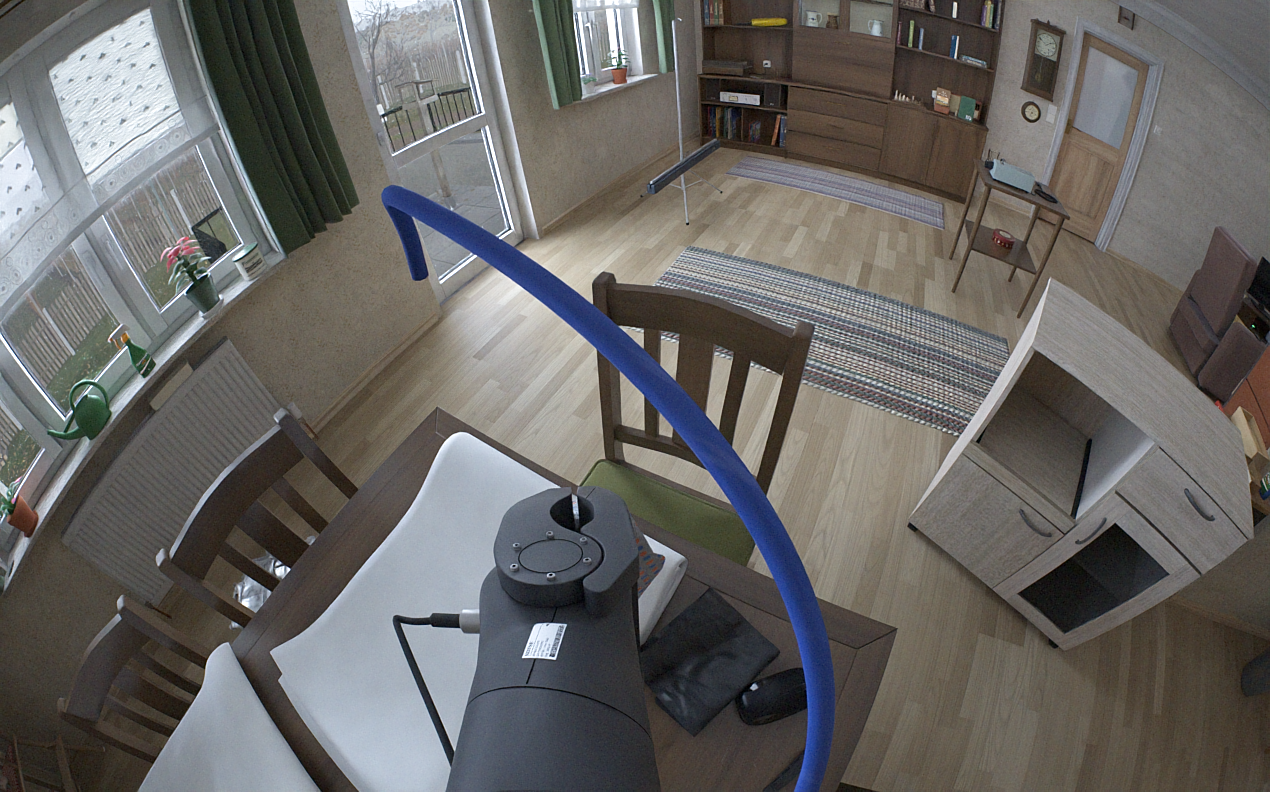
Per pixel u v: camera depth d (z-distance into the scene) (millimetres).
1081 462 824
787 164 3600
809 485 1465
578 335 2141
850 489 1430
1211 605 545
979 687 869
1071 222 2683
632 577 165
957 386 1676
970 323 1959
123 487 910
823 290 2222
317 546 632
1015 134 2540
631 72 3200
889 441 1542
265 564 1122
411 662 144
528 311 2325
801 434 1618
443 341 2231
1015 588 932
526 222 2853
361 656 481
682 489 1037
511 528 193
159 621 425
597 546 177
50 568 566
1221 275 1023
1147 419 486
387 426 1848
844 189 3171
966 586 1103
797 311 2115
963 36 2259
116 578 853
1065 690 742
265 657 480
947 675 928
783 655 480
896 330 1961
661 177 2569
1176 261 1912
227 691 389
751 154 3836
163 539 1090
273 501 1586
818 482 1468
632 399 1824
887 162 3168
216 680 397
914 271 2314
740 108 3883
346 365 1934
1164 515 458
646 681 473
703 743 416
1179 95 1079
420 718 423
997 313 1999
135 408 986
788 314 2104
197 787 270
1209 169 1171
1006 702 803
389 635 506
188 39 714
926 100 2873
